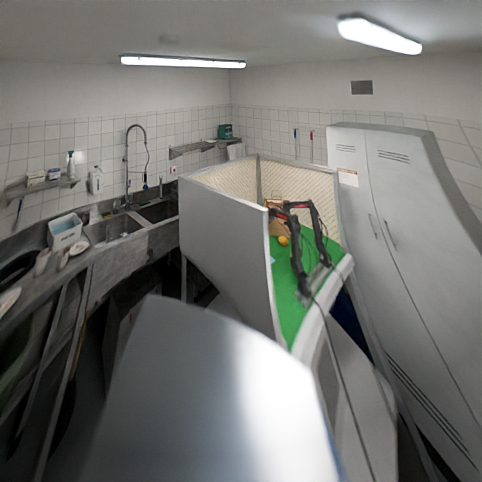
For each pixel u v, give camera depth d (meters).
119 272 2.412
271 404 1.225
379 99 2.857
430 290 2.344
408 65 2.685
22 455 2.512
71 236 2.411
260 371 1.271
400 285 2.437
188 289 3.026
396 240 2.404
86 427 2.468
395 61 2.768
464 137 2.457
